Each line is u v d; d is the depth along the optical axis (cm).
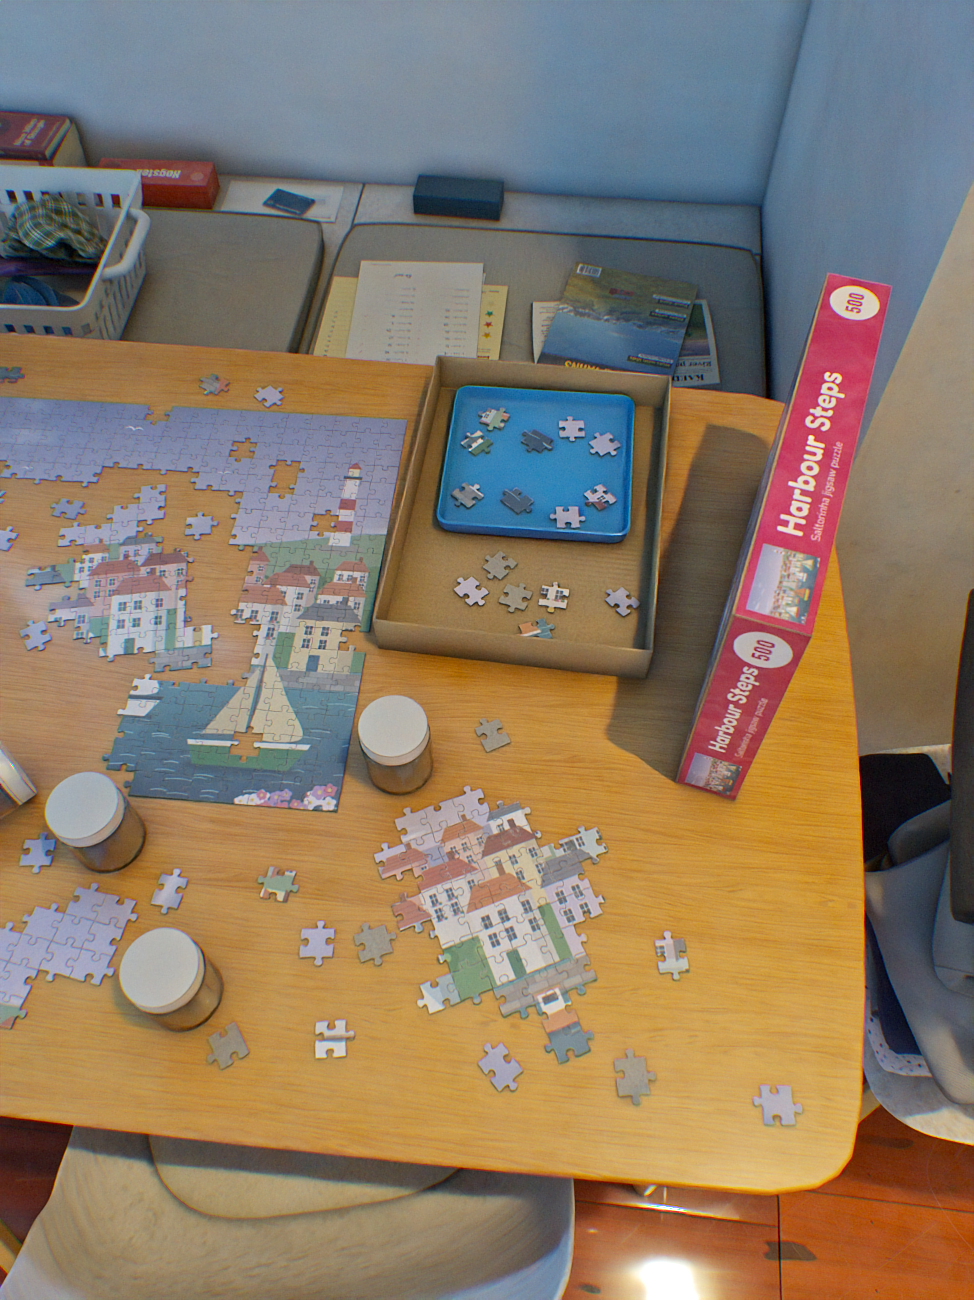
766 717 78.9
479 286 173.7
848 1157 76.7
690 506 109.9
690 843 89.9
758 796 92.1
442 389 119.3
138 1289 90.6
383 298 172.5
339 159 194.6
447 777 93.6
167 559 106.9
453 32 172.5
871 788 111.0
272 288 175.0
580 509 109.0
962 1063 91.8
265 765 94.2
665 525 108.6
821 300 86.5
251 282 175.7
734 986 83.4
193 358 123.0
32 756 95.3
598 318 167.5
